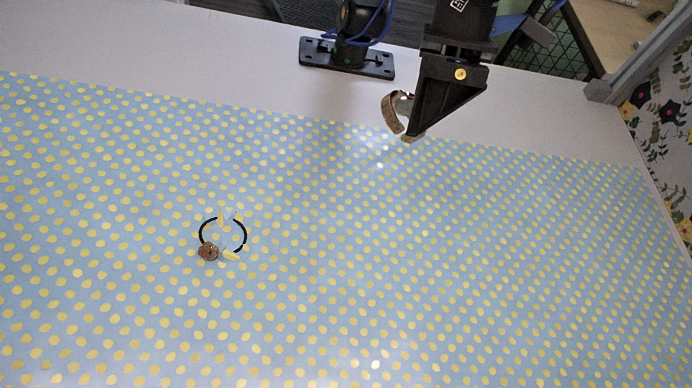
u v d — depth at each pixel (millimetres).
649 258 807
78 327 529
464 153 842
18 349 502
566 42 1632
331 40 938
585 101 1030
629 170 930
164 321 555
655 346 707
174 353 538
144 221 620
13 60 716
